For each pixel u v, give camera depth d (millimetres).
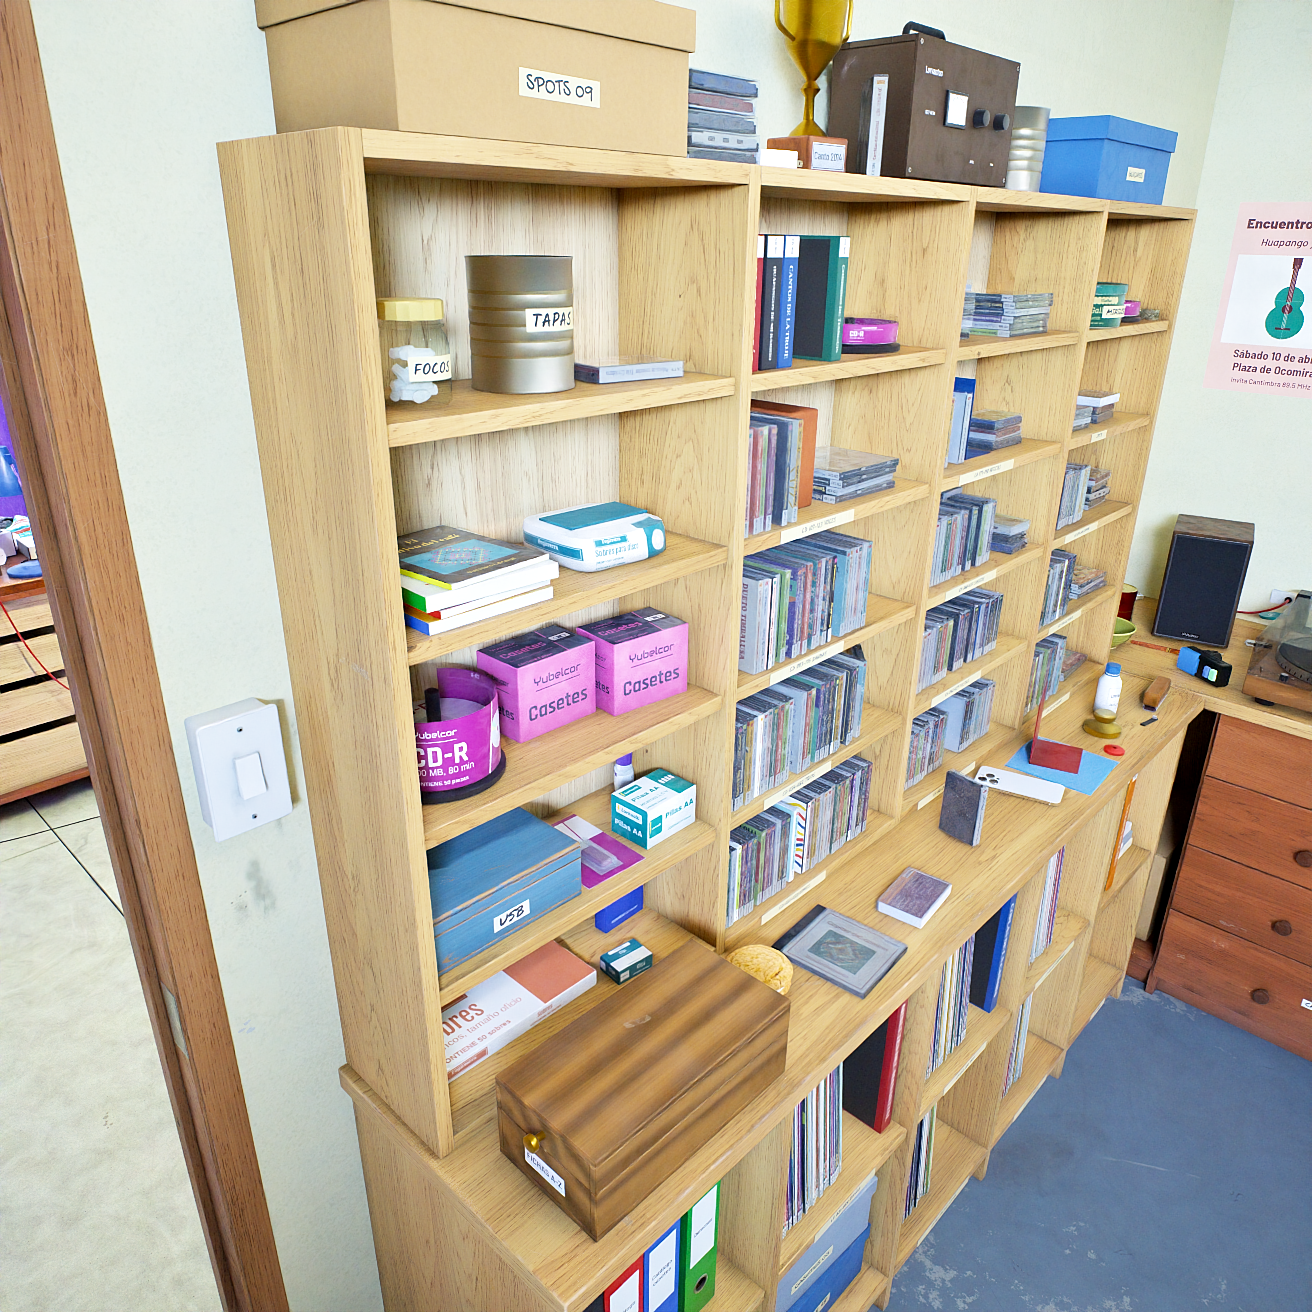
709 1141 1055
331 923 1059
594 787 1329
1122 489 2084
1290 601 2448
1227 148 2298
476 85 724
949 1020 1626
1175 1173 1960
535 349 895
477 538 981
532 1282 923
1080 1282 1750
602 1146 921
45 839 2994
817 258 1149
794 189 1050
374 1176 1192
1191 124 2221
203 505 855
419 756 929
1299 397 2334
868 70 1198
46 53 686
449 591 855
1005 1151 2007
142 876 922
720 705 1182
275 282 771
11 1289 1709
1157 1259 1791
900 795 1608
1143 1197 1910
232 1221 1090
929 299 1335
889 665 1544
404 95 687
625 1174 948
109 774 900
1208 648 2363
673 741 1263
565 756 1037
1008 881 1492
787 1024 1114
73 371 751
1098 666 2207
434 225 931
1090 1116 2089
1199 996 2377
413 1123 1054
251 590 908
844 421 1480
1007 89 1317
